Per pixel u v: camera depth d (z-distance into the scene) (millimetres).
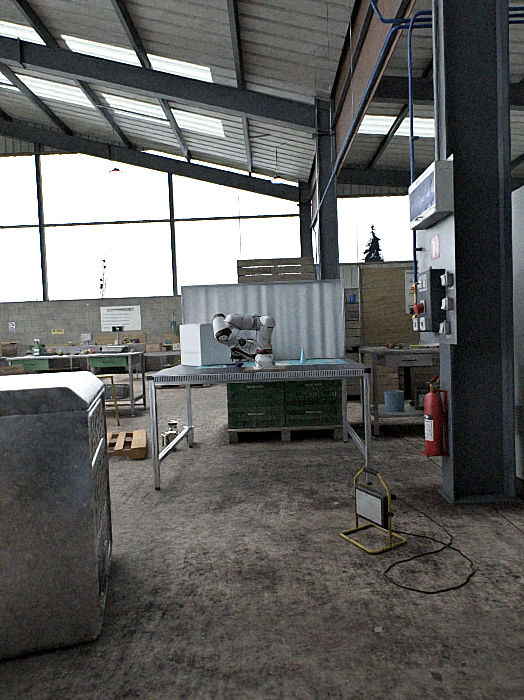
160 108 11636
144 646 1672
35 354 7076
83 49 9619
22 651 1646
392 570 2128
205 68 9291
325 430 5125
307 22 7274
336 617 1797
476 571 2091
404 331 5277
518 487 3069
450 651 1586
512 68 9182
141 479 3623
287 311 4546
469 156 2893
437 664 1528
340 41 7549
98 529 1843
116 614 1871
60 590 1644
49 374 2209
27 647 1621
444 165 2706
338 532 2546
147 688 1472
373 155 13991
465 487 2983
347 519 2715
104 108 12398
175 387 9772
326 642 1656
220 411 6634
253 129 11639
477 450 2972
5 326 14877
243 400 4780
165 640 1700
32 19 8711
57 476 1630
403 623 1745
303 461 3948
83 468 1652
